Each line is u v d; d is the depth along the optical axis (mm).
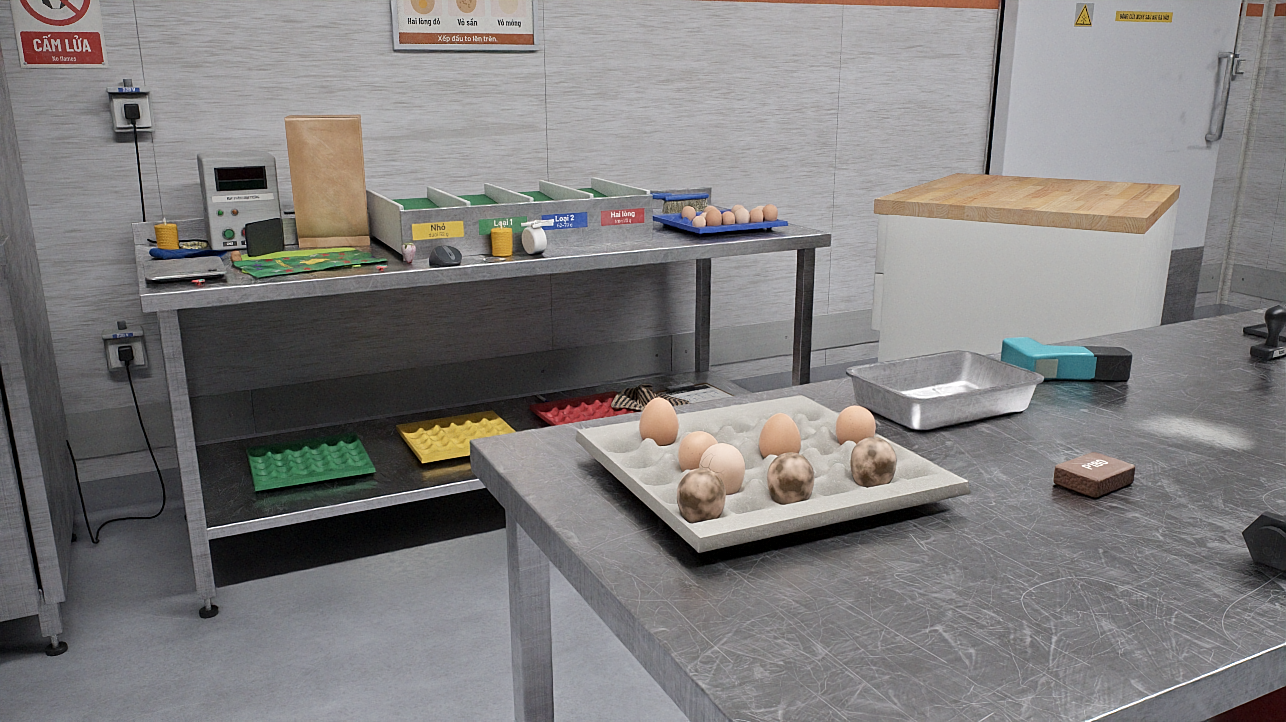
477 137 3175
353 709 2083
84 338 2824
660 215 3079
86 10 2630
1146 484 1055
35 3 2578
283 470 2700
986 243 2531
